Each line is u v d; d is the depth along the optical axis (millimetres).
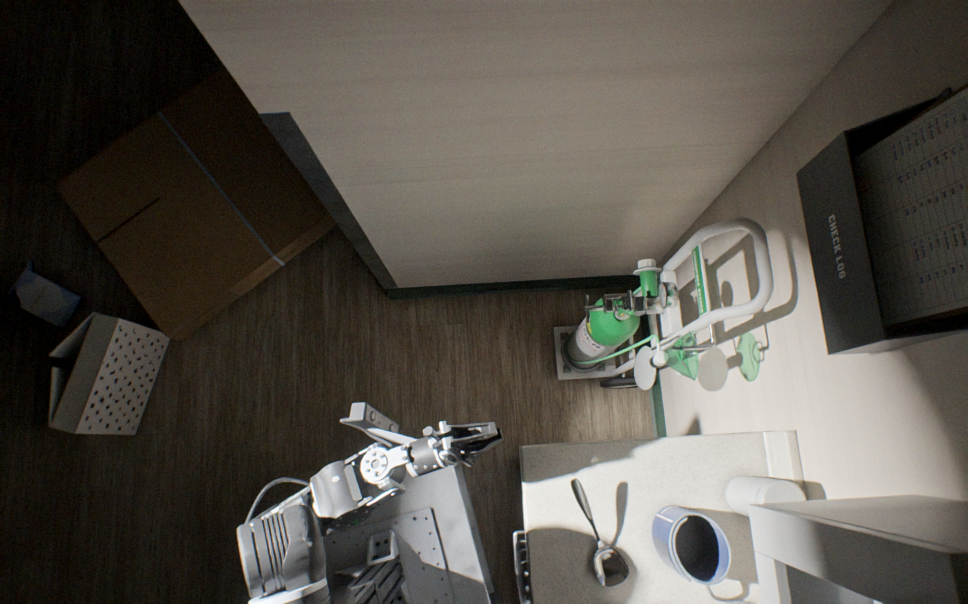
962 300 671
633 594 1128
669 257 1810
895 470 842
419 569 1509
